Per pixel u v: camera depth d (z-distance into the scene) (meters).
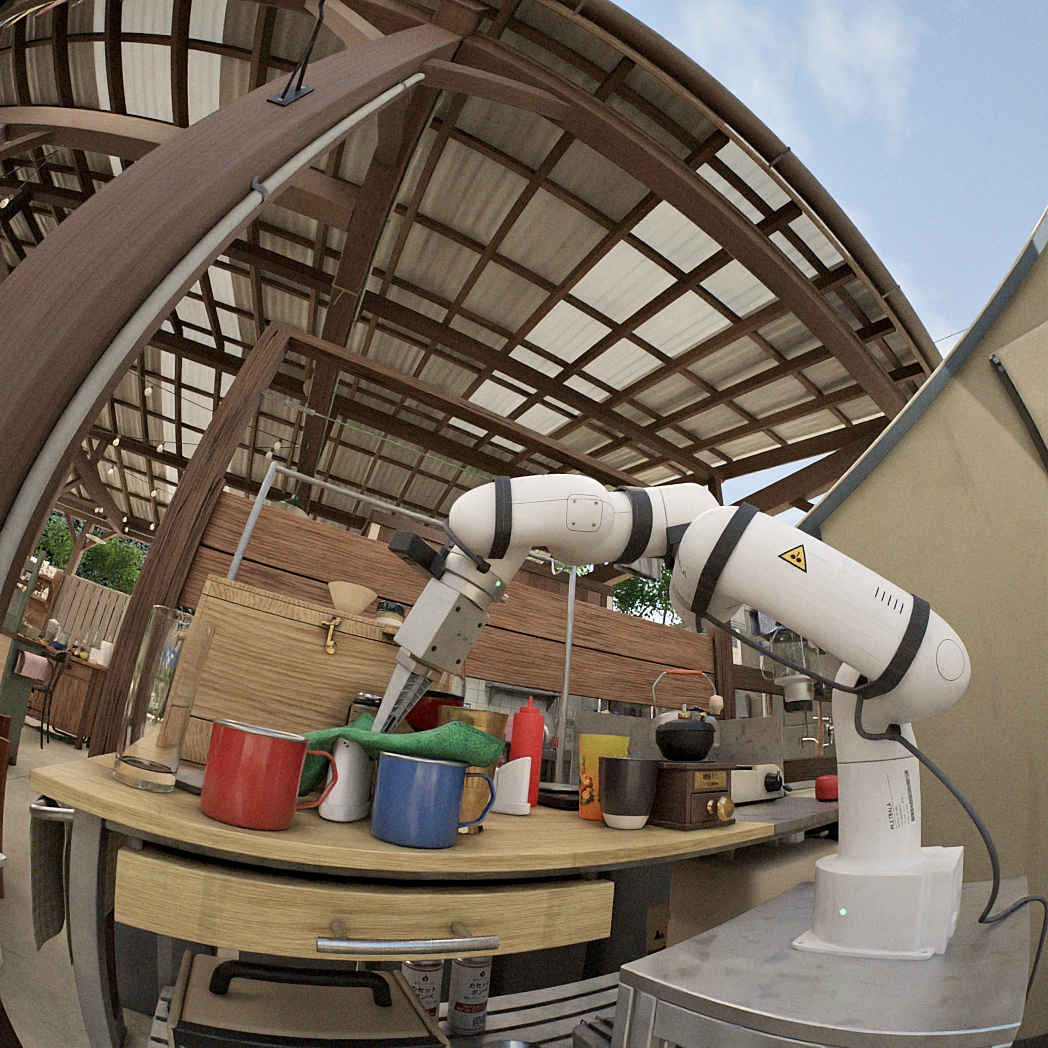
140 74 1.063
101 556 19.430
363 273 1.762
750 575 0.325
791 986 0.211
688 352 2.643
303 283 2.382
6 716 0.775
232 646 0.514
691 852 0.486
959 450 0.904
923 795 0.750
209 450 0.869
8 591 0.229
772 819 0.572
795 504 3.011
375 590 0.993
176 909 0.206
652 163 1.274
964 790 0.672
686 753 0.588
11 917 0.421
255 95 0.415
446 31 0.889
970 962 0.153
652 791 0.539
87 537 4.758
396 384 1.227
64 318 0.231
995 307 0.810
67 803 0.191
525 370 3.003
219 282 2.762
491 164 1.737
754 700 2.699
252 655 0.524
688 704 1.371
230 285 2.804
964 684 0.255
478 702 3.327
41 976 0.312
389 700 0.450
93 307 0.250
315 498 5.343
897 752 0.311
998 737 0.650
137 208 0.286
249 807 0.275
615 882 1.171
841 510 1.192
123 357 0.305
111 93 1.023
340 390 4.170
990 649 0.733
